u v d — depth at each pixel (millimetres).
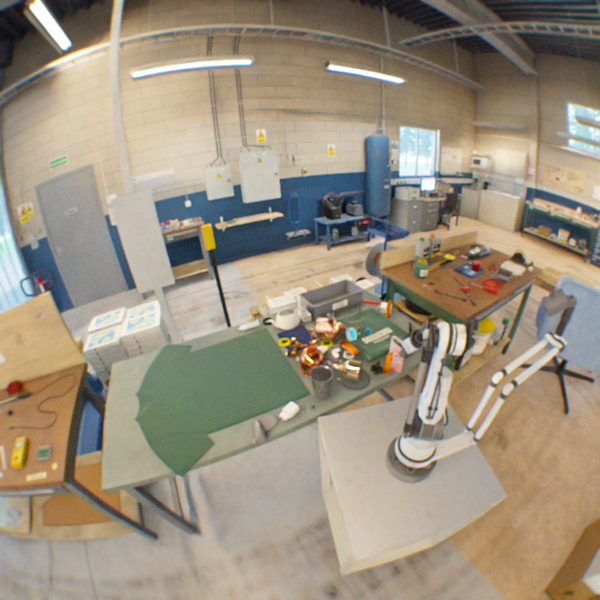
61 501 923
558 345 549
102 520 914
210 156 3647
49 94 1931
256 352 1265
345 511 608
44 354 972
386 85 4252
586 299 1154
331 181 4755
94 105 2455
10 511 614
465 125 5582
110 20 1752
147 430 875
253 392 1048
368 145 4401
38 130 2122
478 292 1422
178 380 1115
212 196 3818
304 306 1520
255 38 2968
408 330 1334
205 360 1229
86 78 2155
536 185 4836
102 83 2340
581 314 1211
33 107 1869
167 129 3167
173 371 1166
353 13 3217
